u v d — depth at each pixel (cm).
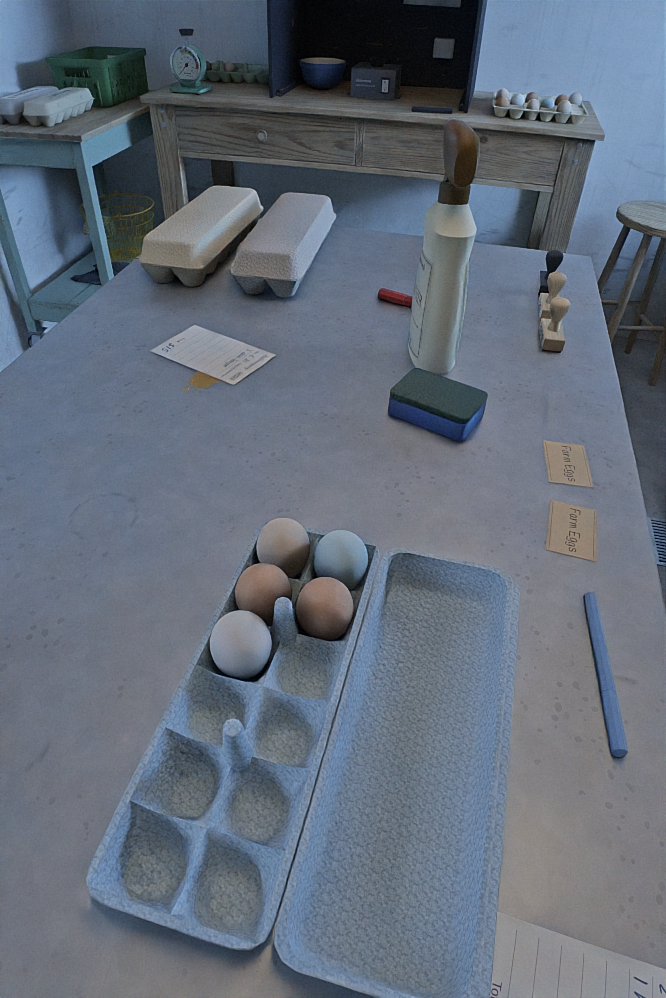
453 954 32.7
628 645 48.6
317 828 35.7
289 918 31.8
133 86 227.6
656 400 237.5
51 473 61.9
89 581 52.0
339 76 213.6
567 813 39.1
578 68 214.4
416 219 262.6
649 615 50.8
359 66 205.0
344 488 61.4
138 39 239.6
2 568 52.7
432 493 61.2
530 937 33.9
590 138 181.9
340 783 39.5
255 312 88.4
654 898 35.4
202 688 42.8
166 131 210.3
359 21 218.9
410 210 260.7
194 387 73.9
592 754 42.0
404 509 59.4
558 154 188.7
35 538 55.4
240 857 35.5
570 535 57.3
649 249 248.6
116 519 57.4
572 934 34.1
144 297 91.2
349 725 41.4
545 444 67.4
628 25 202.9
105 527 56.6
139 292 92.4
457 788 39.7
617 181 235.3
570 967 32.8
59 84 214.6
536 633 49.3
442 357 74.8
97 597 50.8
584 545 56.4
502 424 70.0
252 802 38.8
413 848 37.0
